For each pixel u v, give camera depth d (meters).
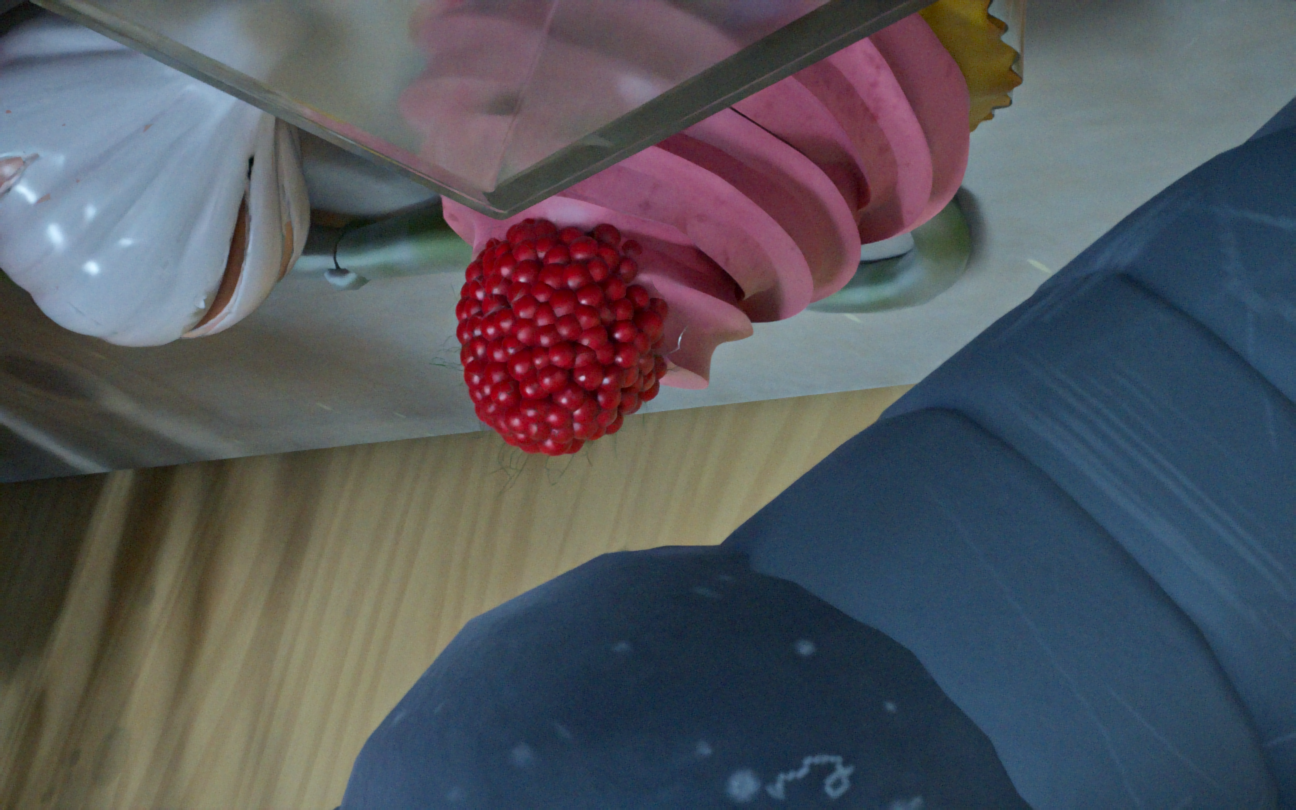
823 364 0.425
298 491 0.618
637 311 0.220
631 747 0.061
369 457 0.593
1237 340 0.069
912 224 0.244
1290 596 0.066
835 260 0.232
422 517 0.558
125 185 0.337
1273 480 0.067
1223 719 0.065
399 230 0.401
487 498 0.538
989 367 0.069
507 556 0.520
